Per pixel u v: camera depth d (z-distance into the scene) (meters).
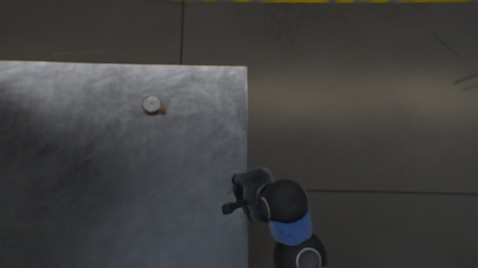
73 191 1.235
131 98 1.332
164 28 2.474
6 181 1.241
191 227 1.210
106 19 2.482
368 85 2.389
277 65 2.416
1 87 1.333
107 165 1.262
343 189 2.195
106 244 1.190
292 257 0.836
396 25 2.517
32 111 1.310
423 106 2.356
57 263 1.173
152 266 1.174
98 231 1.201
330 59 2.437
